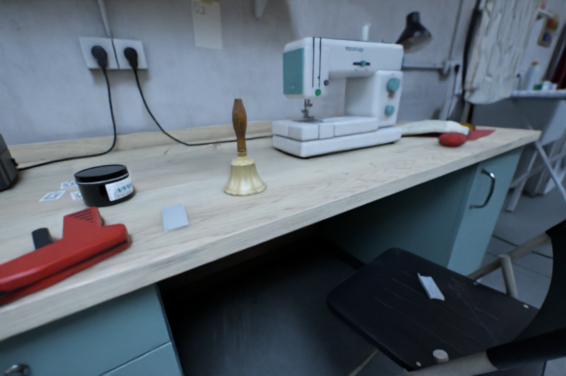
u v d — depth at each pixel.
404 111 1.712
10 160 0.574
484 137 0.861
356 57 0.659
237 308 1.168
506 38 1.174
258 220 0.356
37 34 0.692
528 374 0.451
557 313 0.340
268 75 1.096
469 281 0.669
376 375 0.876
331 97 1.327
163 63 0.873
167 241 0.312
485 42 1.082
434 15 1.560
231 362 0.935
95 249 0.268
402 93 1.637
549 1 2.388
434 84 1.801
